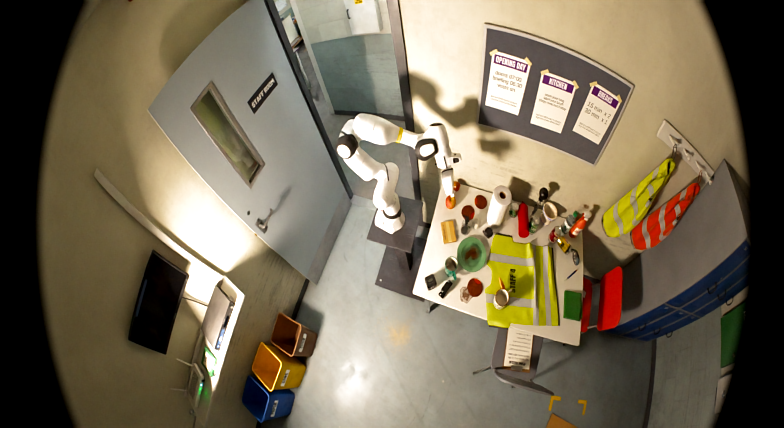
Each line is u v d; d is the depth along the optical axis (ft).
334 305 7.048
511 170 4.233
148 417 1.736
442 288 4.195
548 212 4.304
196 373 3.033
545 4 1.743
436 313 6.393
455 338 5.984
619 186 2.851
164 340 2.408
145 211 2.111
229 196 3.679
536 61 2.367
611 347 4.424
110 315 1.315
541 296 3.784
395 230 5.024
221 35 2.465
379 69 8.322
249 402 4.843
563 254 4.002
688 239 1.561
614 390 3.789
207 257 3.643
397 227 4.985
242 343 4.830
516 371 4.055
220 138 3.480
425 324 6.321
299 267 6.358
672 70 0.847
